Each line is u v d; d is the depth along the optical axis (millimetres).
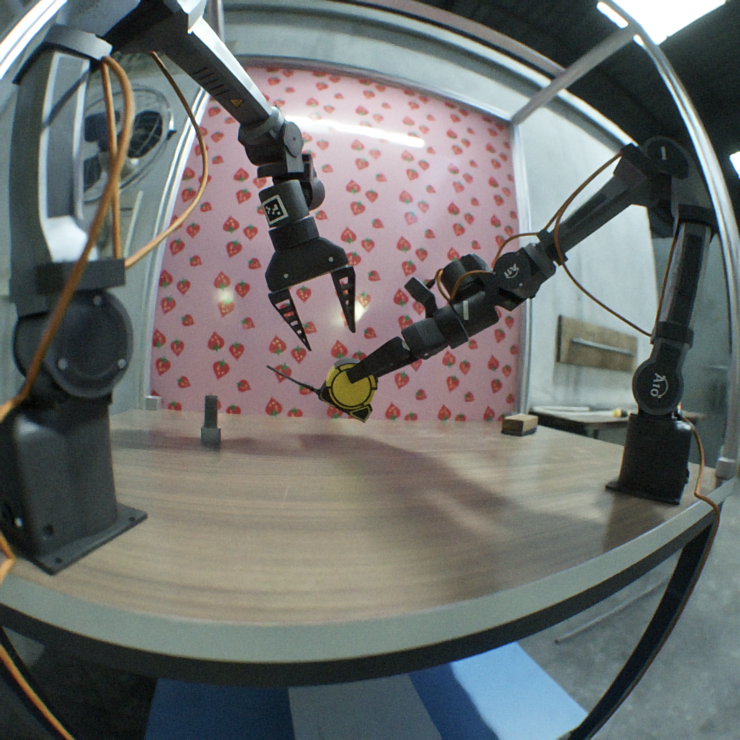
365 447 484
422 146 746
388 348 454
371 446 493
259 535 202
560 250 365
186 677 118
